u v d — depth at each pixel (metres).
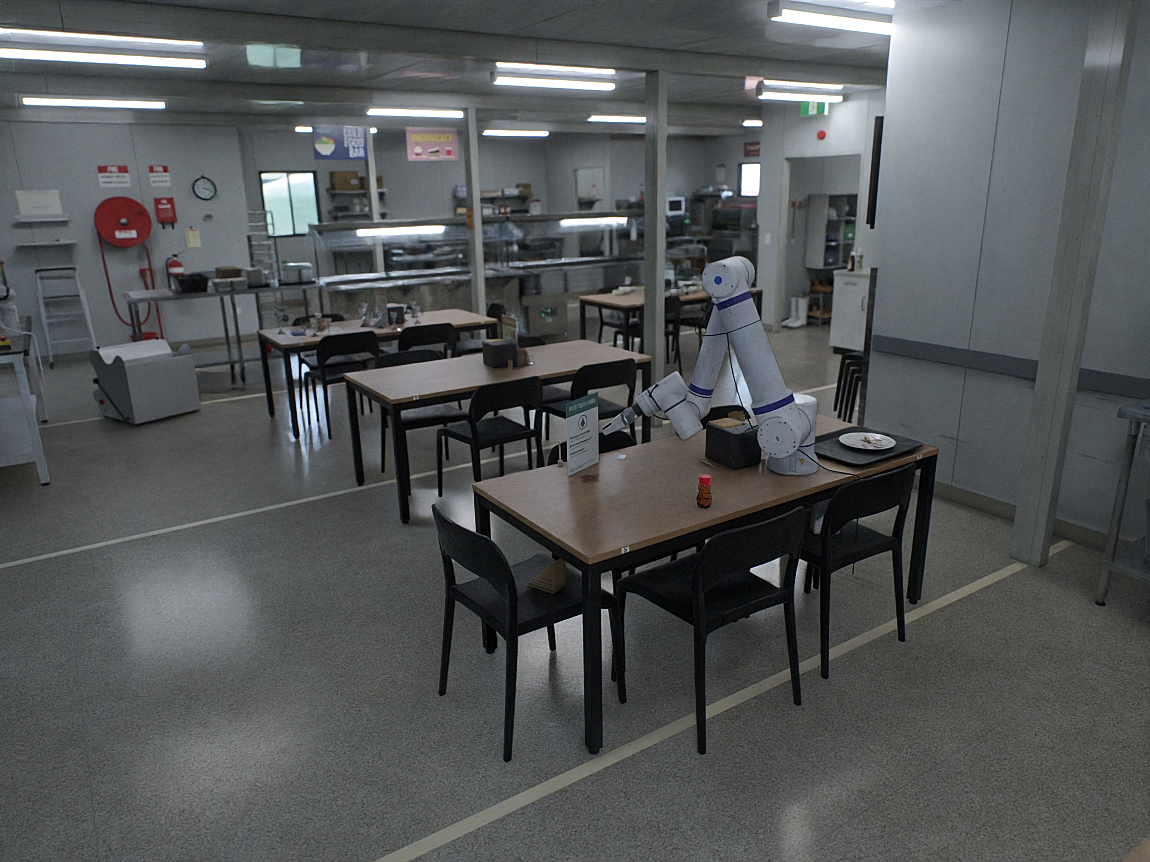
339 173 13.051
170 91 6.574
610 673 3.171
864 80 6.684
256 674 3.211
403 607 3.700
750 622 3.516
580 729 2.849
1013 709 2.909
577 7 4.191
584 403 3.193
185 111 9.200
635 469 3.245
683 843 2.349
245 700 3.049
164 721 2.937
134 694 3.099
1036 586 3.774
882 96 8.323
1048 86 3.933
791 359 8.640
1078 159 3.469
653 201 5.865
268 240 11.751
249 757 2.742
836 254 10.466
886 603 3.651
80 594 3.880
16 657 3.362
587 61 5.262
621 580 2.954
